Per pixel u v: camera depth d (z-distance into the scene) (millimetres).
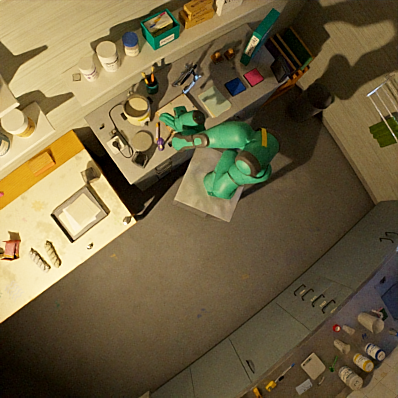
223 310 2439
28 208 1432
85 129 1625
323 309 1807
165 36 1037
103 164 2286
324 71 2244
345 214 2694
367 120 2178
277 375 1568
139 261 2346
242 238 2502
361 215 2727
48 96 1097
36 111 1055
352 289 1780
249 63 1648
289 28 2099
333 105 2423
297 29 2178
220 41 1626
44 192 1451
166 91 1553
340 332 1651
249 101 1631
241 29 1655
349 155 2663
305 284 2264
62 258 1448
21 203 1427
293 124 2651
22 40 760
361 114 2195
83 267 2266
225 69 1619
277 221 2566
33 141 1048
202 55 1601
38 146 1406
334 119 2534
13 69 836
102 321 2263
